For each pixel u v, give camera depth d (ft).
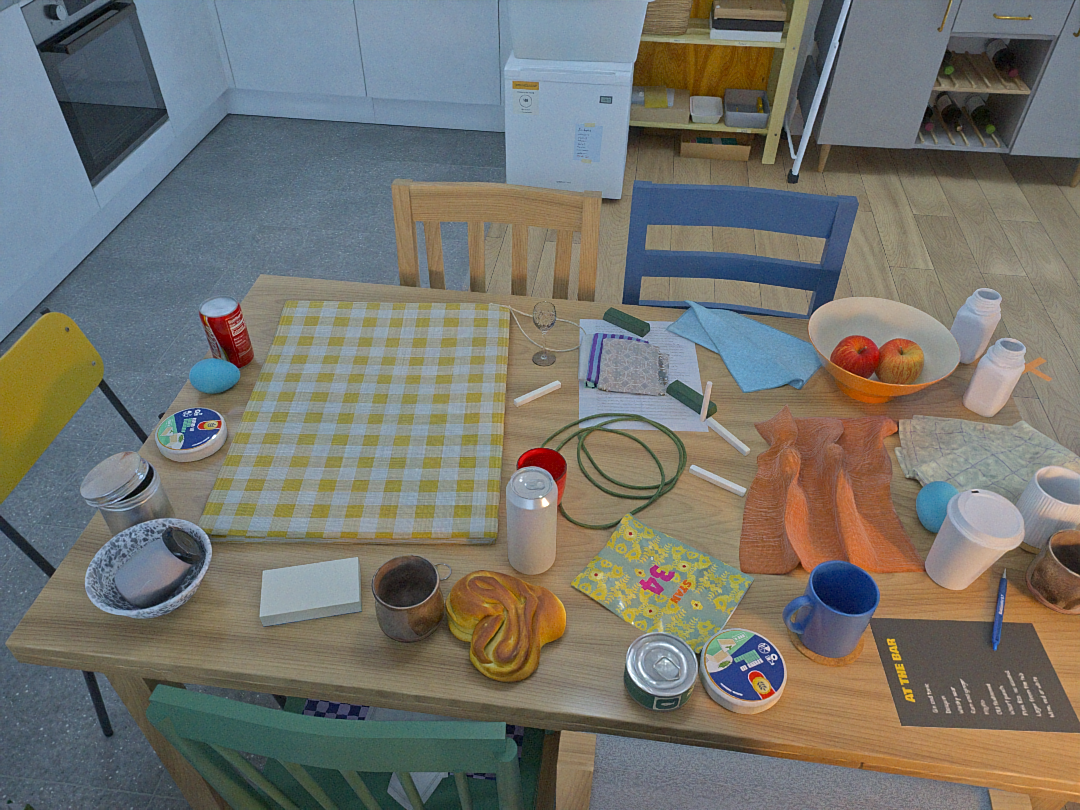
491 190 5.272
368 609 3.601
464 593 3.478
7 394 4.526
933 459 4.218
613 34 10.032
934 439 4.333
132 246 10.340
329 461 4.192
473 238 5.502
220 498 3.993
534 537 3.531
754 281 5.373
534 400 4.603
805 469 4.213
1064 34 10.173
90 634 3.508
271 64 12.338
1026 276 9.963
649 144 12.551
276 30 11.993
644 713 3.260
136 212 10.951
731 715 3.257
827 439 4.225
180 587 3.677
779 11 10.854
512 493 3.436
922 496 3.911
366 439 4.319
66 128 9.241
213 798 4.705
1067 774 3.104
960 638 3.517
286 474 4.121
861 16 10.318
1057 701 3.314
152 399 8.267
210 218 10.857
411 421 4.424
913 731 3.217
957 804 2.488
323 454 4.231
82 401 5.005
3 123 8.346
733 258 5.294
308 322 5.027
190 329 9.109
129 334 9.036
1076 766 3.127
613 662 3.421
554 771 5.567
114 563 3.634
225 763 3.394
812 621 3.345
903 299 9.607
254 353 4.892
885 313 4.800
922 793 2.506
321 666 3.401
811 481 4.151
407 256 5.540
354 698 3.402
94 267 9.989
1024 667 3.421
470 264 5.615
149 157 10.819
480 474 4.114
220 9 11.904
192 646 3.467
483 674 3.378
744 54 12.087
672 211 5.157
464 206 5.356
